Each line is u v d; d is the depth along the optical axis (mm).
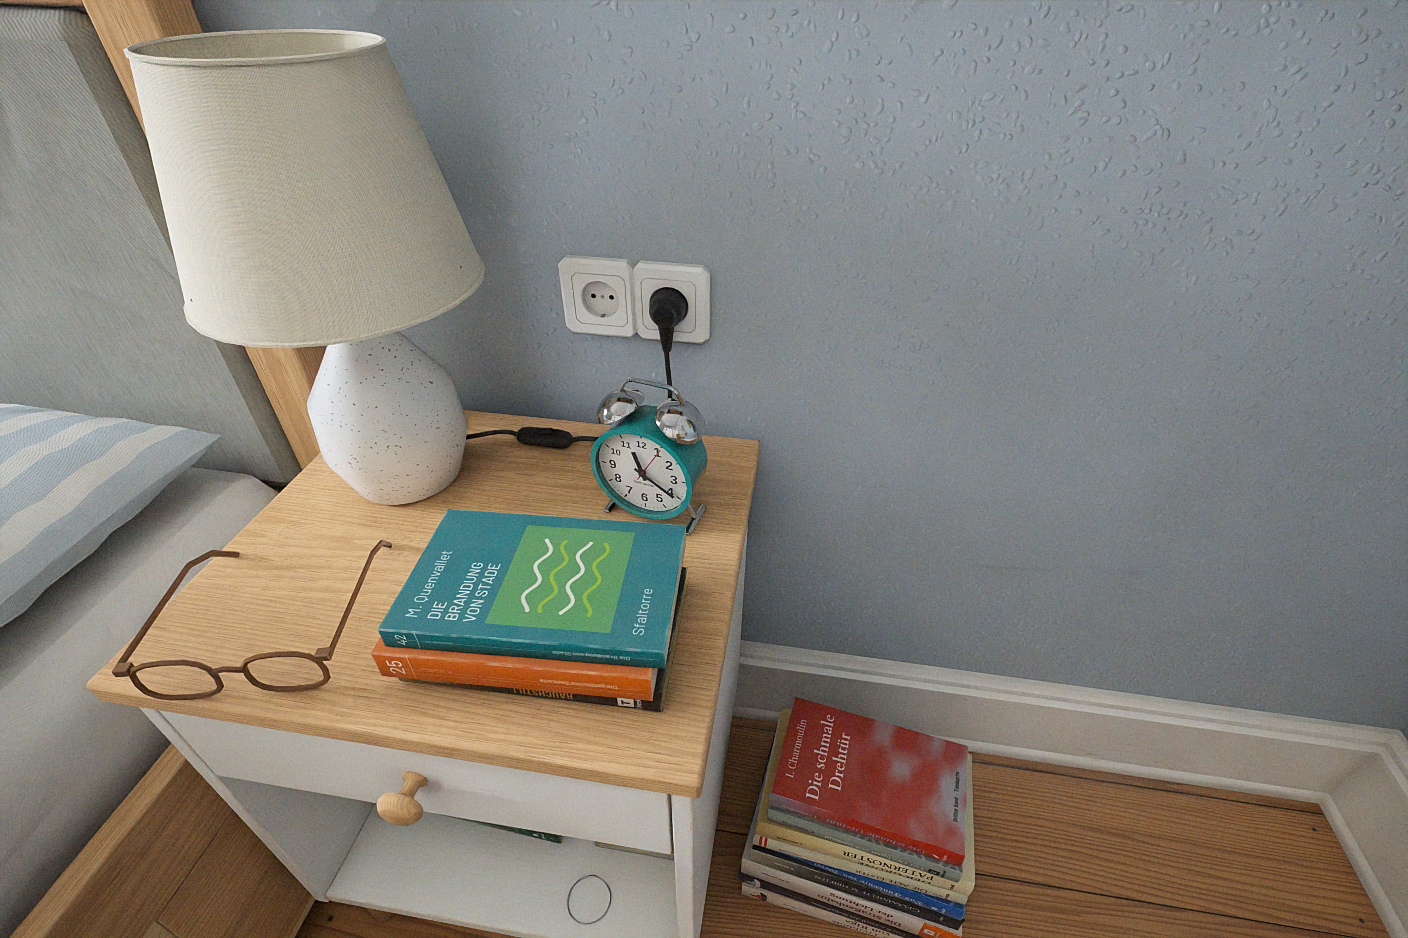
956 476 762
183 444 709
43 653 581
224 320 466
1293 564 765
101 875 555
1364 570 756
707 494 665
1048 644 908
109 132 578
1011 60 516
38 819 549
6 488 603
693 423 556
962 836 703
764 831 763
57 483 621
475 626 451
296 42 512
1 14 540
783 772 754
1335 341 607
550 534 520
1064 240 590
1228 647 861
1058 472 738
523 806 529
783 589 922
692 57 548
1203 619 838
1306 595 790
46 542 592
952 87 533
